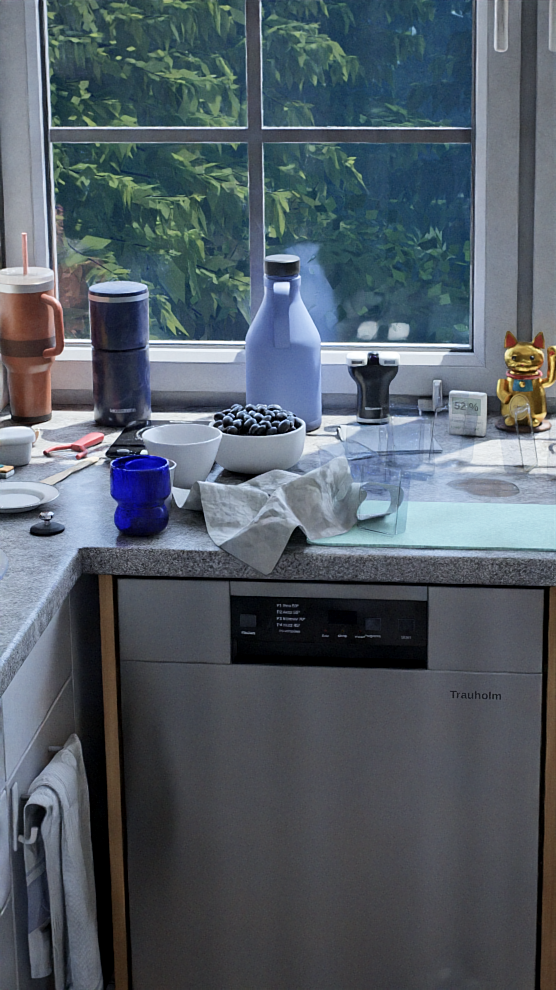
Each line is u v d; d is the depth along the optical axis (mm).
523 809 3138
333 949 3238
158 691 3157
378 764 3146
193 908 3248
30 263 3791
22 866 2863
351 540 3089
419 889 3193
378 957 3232
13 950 2823
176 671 3144
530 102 3629
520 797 3133
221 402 3840
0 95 3715
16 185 3756
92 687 3281
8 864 2788
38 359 3704
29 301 3671
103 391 3700
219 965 3269
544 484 3352
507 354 3630
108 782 3205
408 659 3134
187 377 3814
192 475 3335
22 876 2864
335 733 3141
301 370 3625
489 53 3595
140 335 3680
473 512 3206
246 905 3235
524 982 3214
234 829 3203
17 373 3720
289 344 3602
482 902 3187
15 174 3751
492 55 3595
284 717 3144
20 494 3326
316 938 3236
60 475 3421
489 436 3622
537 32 3578
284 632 3108
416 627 3081
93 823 3308
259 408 3448
